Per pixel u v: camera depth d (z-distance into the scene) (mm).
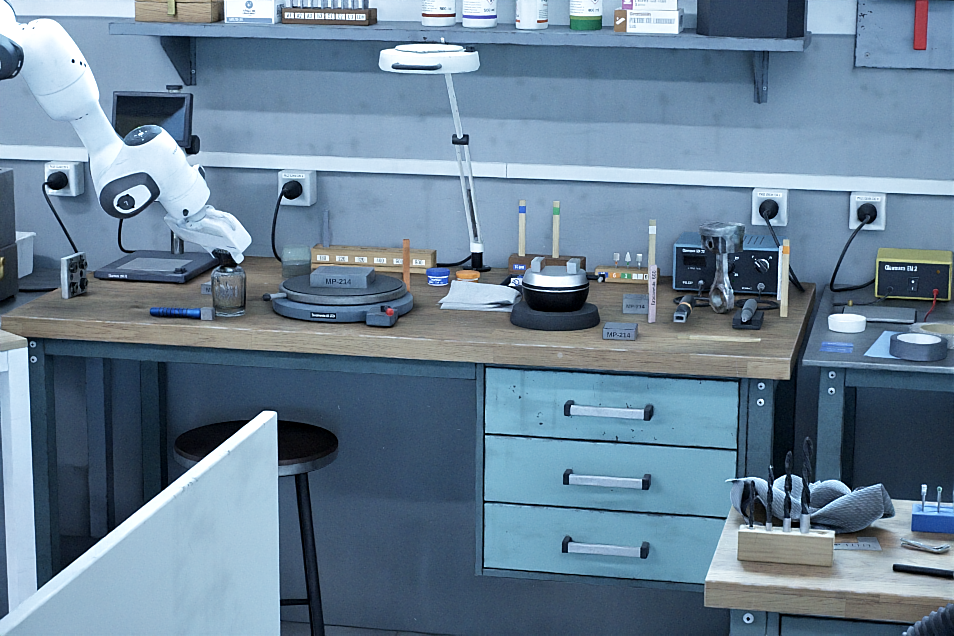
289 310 4137
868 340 3996
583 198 4621
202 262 4600
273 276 4559
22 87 4842
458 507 4821
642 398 3951
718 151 4539
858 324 4053
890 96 4441
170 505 1440
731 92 4509
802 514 2693
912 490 4596
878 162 4473
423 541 4855
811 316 4567
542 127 4609
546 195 4636
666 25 4352
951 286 4492
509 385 3999
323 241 4655
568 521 4028
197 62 4743
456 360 3980
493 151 4642
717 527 3969
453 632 4884
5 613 4455
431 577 4869
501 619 4853
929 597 2583
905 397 4559
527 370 3987
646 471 3977
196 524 1494
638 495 3989
